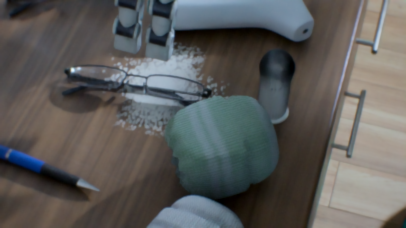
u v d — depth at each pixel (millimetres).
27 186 682
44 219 661
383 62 2040
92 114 737
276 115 731
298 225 665
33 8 828
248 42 804
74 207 670
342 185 1785
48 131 722
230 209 673
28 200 673
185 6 786
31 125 726
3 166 695
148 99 750
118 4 634
